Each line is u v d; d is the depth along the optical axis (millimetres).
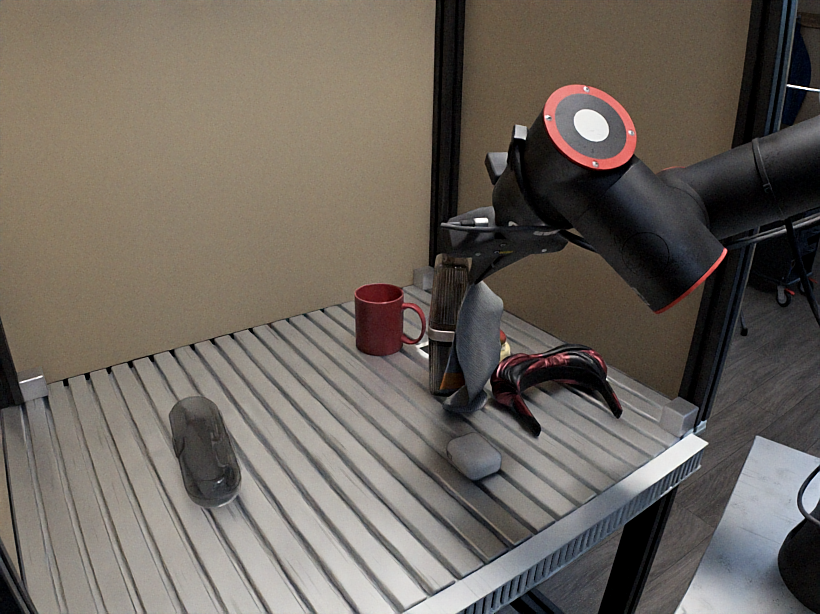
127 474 726
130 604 549
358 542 642
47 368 895
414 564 615
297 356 1003
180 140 896
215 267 1009
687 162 784
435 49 1093
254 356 1002
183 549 621
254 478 748
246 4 873
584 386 917
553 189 484
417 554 628
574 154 447
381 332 988
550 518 676
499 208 564
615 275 936
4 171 760
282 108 974
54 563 599
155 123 864
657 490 754
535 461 768
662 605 1473
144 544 623
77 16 741
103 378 925
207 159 933
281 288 1099
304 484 724
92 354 933
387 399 894
